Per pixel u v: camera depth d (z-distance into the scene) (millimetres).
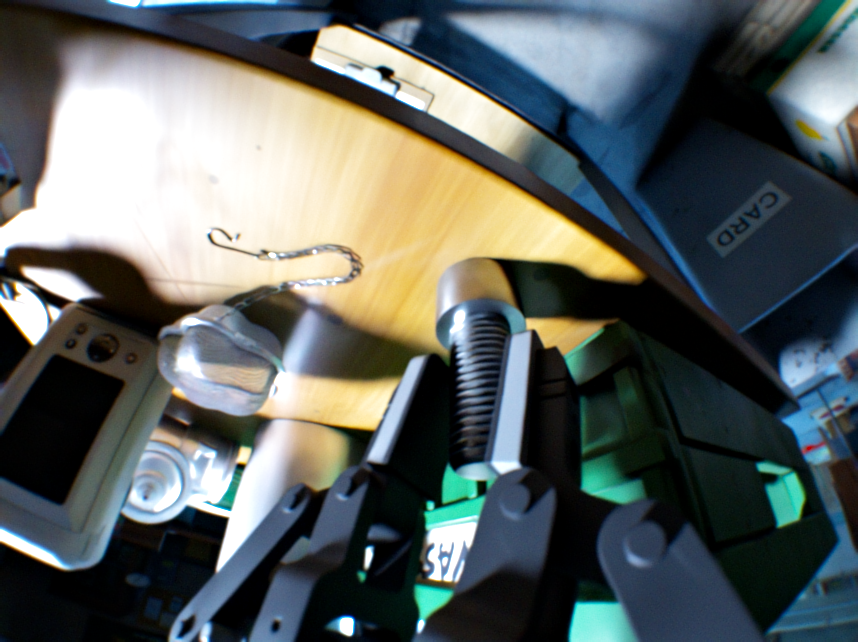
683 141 654
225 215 94
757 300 417
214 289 121
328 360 157
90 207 88
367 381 171
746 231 460
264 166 82
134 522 1259
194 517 2605
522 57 587
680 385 101
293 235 101
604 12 489
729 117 599
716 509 69
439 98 512
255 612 59
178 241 102
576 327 130
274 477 192
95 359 115
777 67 373
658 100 611
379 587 61
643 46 526
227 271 114
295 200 91
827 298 535
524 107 673
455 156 80
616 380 99
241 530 170
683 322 124
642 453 80
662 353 108
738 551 63
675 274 332
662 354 108
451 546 157
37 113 58
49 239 98
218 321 109
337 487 65
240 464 357
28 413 87
